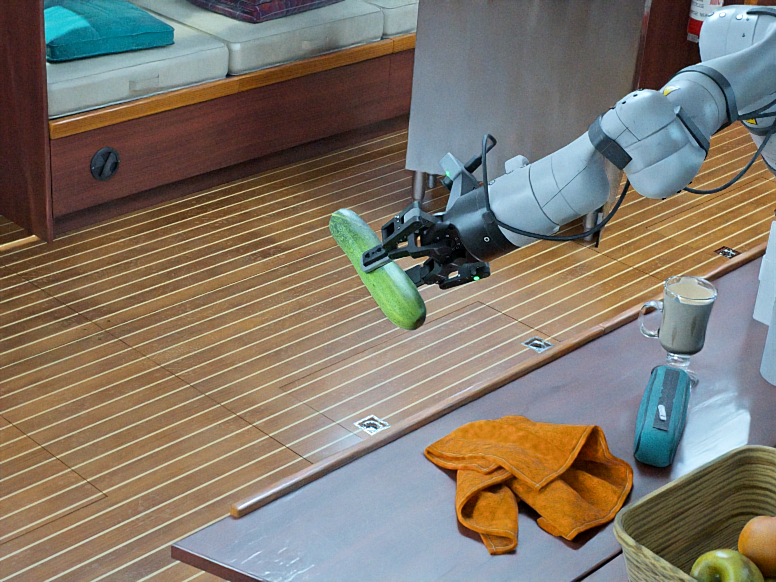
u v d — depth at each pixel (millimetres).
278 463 3118
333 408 3330
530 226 1473
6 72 3874
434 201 4409
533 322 3765
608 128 1407
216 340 3569
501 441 1869
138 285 3796
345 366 3501
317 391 3391
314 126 4556
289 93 4424
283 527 1732
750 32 1623
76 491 2979
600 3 3884
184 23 4368
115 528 2879
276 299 3780
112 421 3218
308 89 4477
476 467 1808
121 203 4152
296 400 3349
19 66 3819
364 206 4341
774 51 1582
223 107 4250
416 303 1545
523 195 1464
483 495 1772
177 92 4099
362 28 4580
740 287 2391
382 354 3565
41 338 3519
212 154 4288
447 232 1516
